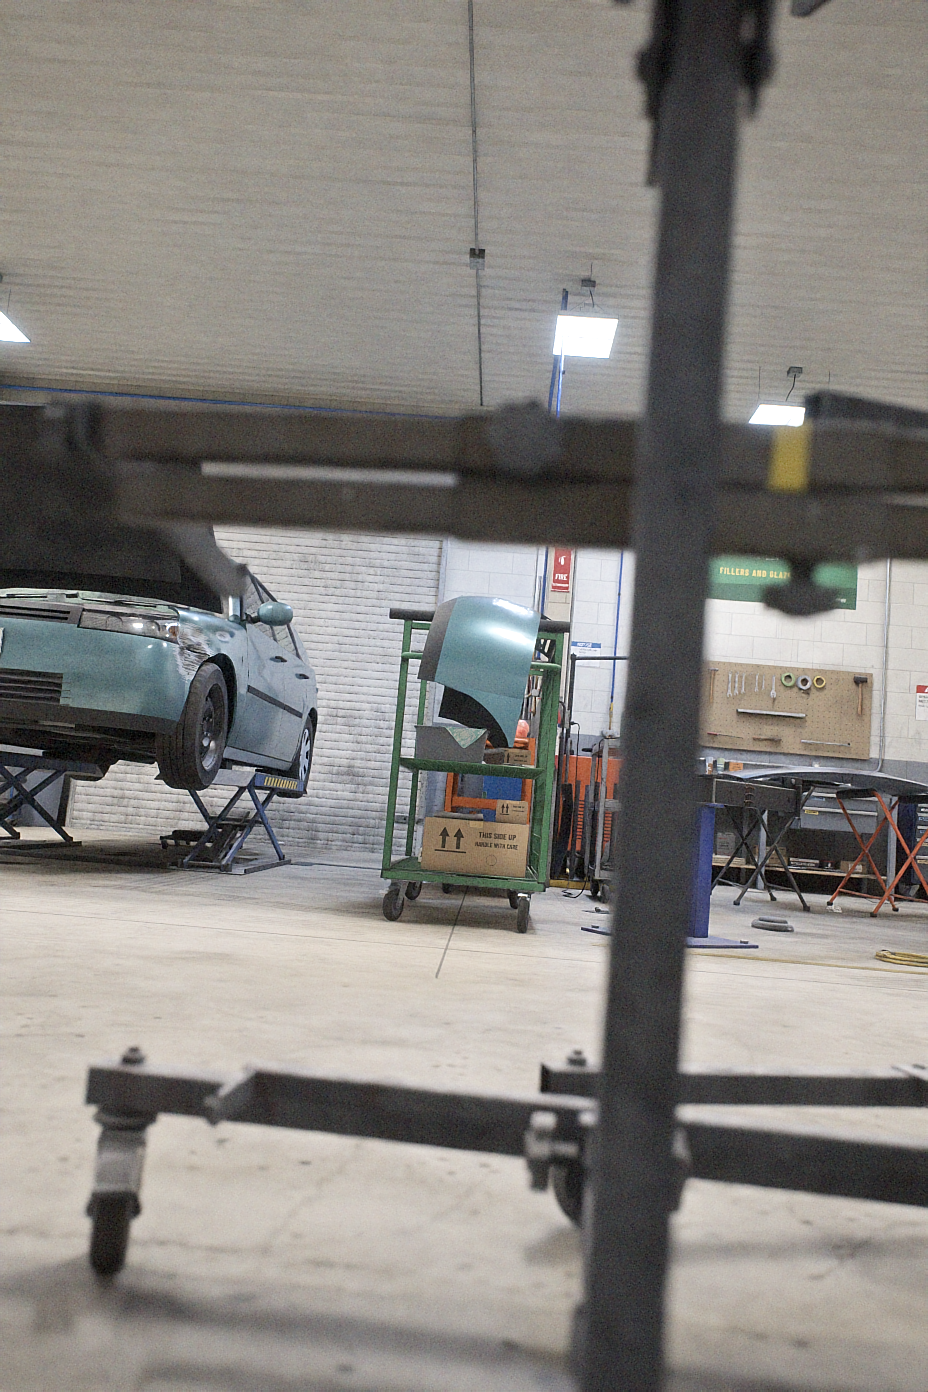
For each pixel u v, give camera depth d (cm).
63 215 719.2
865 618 964.9
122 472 64.1
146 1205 109.5
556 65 539.1
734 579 971.1
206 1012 207.1
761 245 686.8
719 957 372.0
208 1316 87.5
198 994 224.6
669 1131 46.5
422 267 750.8
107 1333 83.5
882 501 58.4
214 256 760.1
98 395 1005.2
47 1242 98.8
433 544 979.5
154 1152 125.5
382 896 505.1
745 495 59.3
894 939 507.2
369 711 960.9
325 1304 91.2
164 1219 106.3
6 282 826.7
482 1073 176.9
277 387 987.8
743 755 953.9
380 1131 94.7
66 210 715.7
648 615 49.3
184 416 63.4
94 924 320.8
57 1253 96.7
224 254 756.1
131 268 788.2
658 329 50.8
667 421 50.2
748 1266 106.9
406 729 958.0
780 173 611.1
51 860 555.2
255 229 715.4
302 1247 102.4
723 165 51.4
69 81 581.5
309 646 969.9
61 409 64.7
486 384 945.3
